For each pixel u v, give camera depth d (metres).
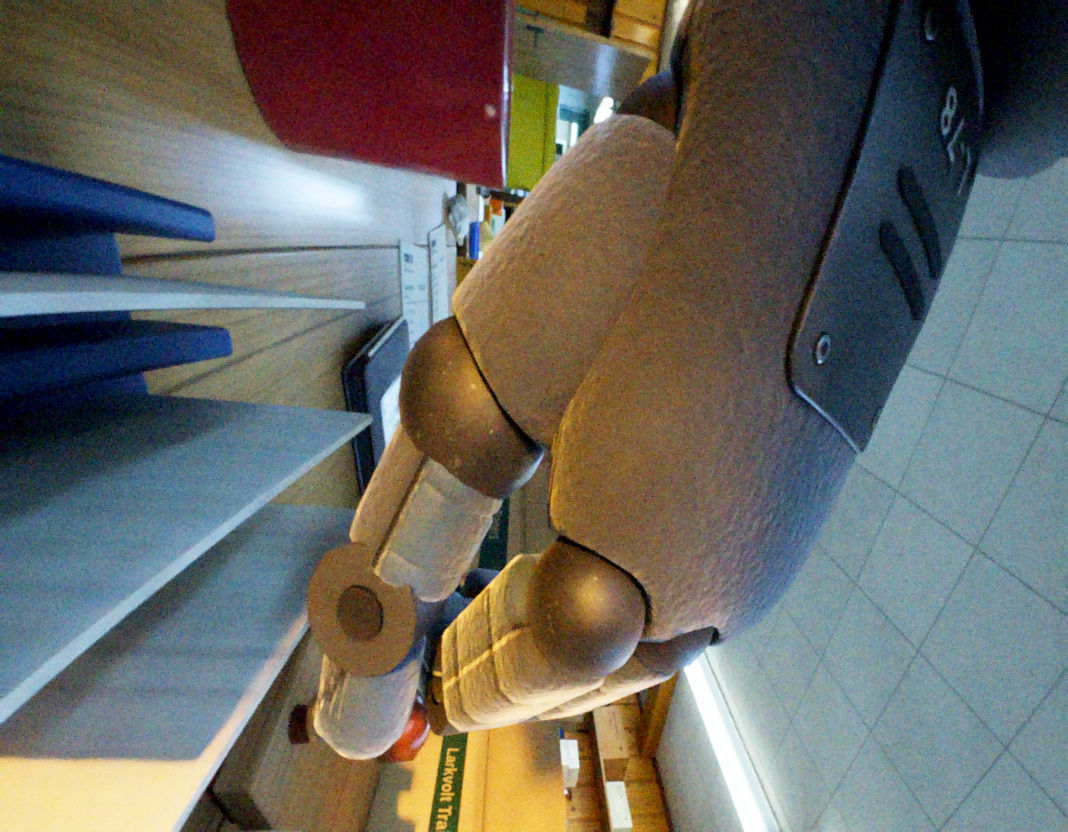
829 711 1.607
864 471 1.478
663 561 0.054
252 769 0.142
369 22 0.132
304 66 0.137
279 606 0.077
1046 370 0.933
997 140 0.057
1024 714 0.964
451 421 0.054
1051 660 0.914
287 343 0.181
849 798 1.490
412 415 0.055
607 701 0.087
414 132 0.157
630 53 3.254
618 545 0.052
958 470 1.145
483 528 0.065
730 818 2.287
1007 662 1.007
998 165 0.061
